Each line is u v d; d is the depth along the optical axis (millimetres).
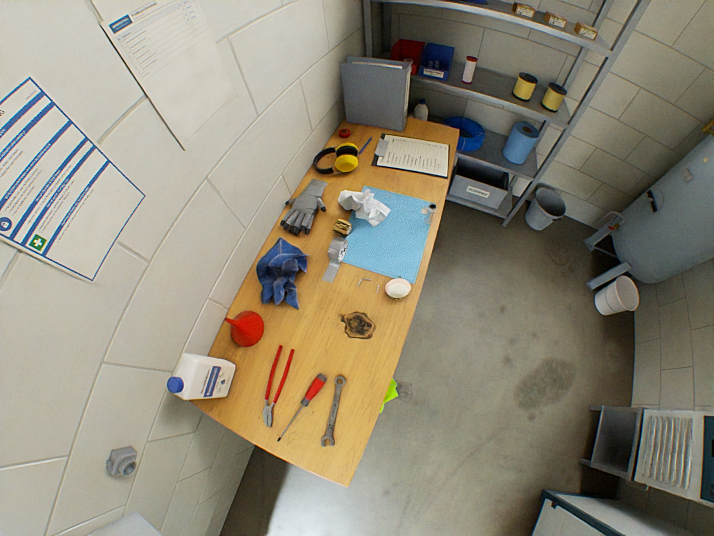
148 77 310
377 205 915
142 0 224
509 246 1782
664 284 1187
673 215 816
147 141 371
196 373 532
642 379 1156
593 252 1701
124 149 332
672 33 495
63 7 142
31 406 227
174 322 582
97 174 297
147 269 467
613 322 1444
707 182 601
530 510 1012
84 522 295
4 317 191
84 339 335
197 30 345
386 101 980
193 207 549
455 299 1652
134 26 239
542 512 906
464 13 946
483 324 1566
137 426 482
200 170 530
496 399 1359
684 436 538
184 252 564
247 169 692
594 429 1159
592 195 1549
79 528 279
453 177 1804
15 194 181
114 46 231
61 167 235
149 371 516
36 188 208
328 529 1093
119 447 421
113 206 346
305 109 851
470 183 1679
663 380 979
